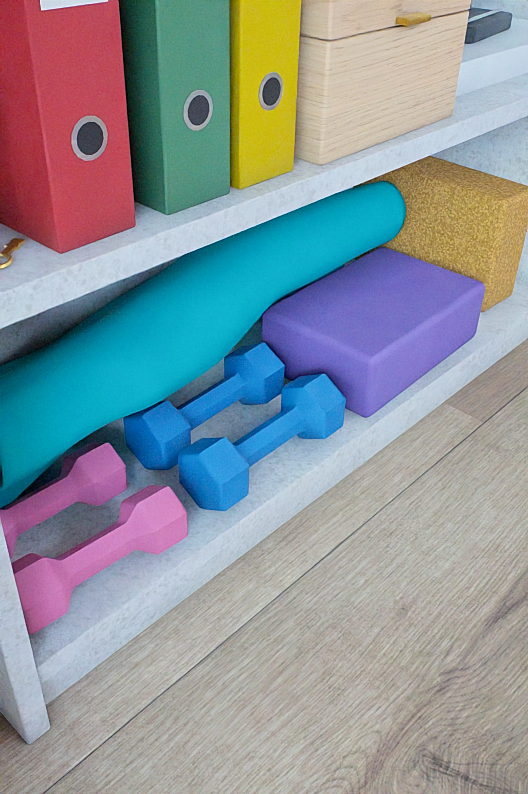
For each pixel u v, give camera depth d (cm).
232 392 77.3
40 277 41.7
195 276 74.2
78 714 60.1
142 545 62.4
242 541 72.8
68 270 42.7
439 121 66.8
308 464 74.1
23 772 56.3
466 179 95.3
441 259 99.2
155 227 47.3
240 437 77.2
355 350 77.0
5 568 48.2
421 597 70.2
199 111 46.9
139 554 64.3
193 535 66.2
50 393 60.8
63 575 57.7
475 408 94.0
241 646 65.5
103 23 39.8
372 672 63.8
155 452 70.5
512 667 64.5
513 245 95.7
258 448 70.2
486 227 92.7
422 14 57.2
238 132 50.4
